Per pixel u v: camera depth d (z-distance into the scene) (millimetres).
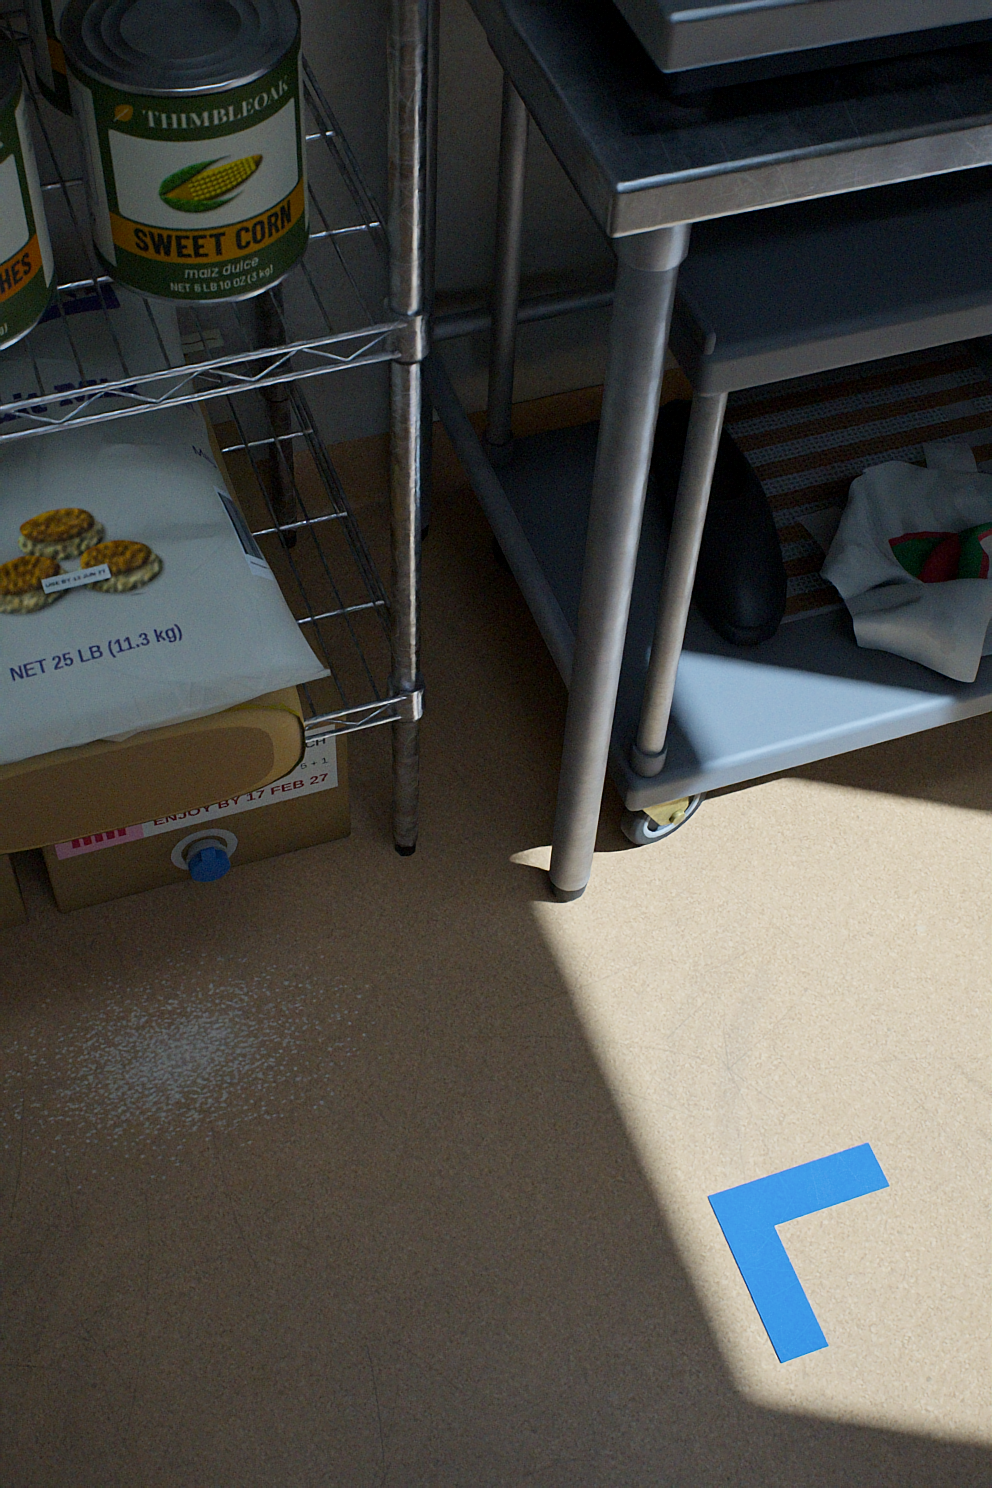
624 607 1519
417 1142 1723
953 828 1950
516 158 1679
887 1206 1704
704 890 1894
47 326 1602
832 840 1935
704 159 1138
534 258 1986
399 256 1296
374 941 1844
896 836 1941
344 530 1796
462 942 1848
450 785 1956
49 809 1527
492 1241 1670
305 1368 1597
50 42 1414
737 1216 1692
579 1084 1763
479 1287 1645
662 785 1765
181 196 1261
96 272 1807
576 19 1220
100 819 1560
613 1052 1784
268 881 1879
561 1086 1761
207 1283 1637
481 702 2021
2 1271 1635
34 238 1278
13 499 1463
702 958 1848
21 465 1488
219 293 1331
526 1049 1782
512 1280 1650
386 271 1931
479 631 2078
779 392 2067
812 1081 1774
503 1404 1586
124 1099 1735
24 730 1389
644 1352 1617
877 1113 1758
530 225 1949
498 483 1787
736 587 1837
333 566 2125
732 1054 1788
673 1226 1685
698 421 1405
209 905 1860
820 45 1131
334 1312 1626
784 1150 1732
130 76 1207
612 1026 1800
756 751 1785
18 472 1483
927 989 1837
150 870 1838
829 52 1163
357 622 2079
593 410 2197
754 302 1364
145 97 1200
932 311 1374
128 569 1445
